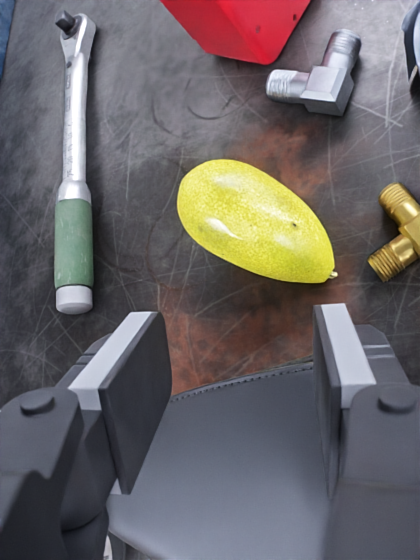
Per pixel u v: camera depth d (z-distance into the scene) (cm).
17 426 5.8
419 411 5.3
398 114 24.7
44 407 6.1
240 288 27.6
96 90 39.9
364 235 24.3
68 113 37.6
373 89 25.8
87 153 38.3
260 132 29.4
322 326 8.4
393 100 25.0
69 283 31.7
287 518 13.9
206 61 33.5
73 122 37.0
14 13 54.1
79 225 33.3
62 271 31.9
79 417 6.3
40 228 39.4
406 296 22.4
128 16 40.4
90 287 32.9
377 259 22.0
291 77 26.6
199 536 15.3
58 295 31.8
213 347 27.6
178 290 29.9
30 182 41.9
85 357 9.0
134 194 34.1
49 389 6.8
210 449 15.6
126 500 17.1
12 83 49.1
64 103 42.2
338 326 8.3
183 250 30.4
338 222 25.2
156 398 9.5
